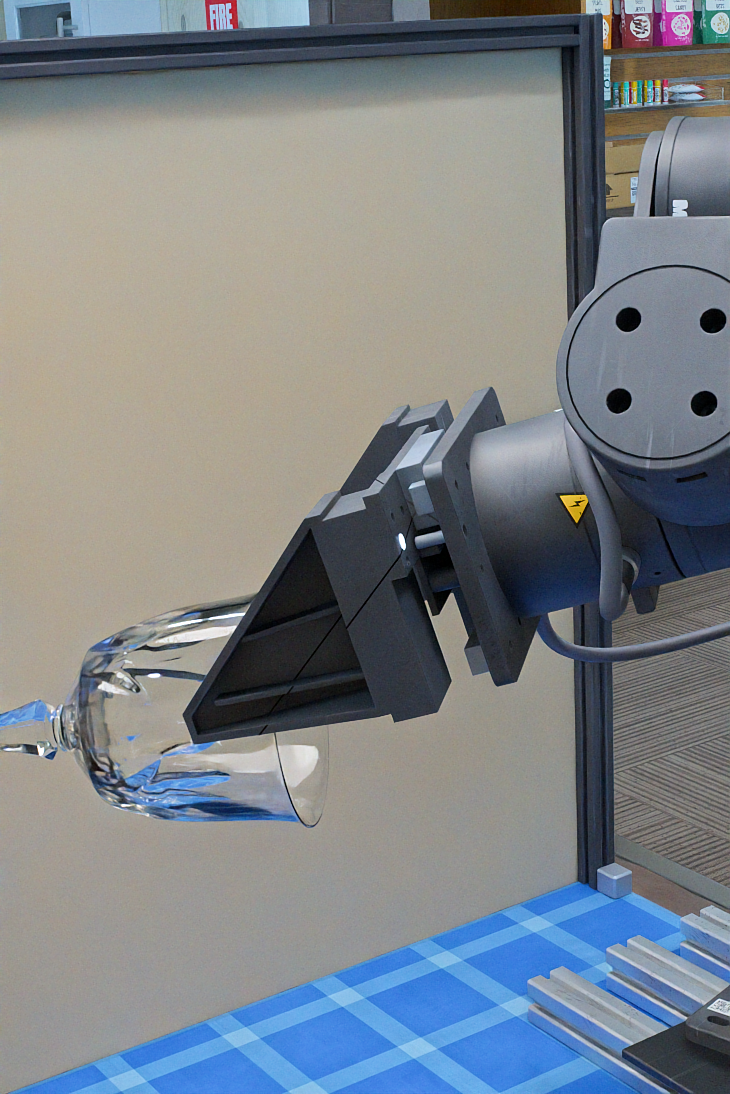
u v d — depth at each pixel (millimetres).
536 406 1215
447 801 1240
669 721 3600
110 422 1041
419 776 1222
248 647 575
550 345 1212
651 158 576
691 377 474
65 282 1008
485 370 1185
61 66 960
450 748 1233
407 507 550
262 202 1068
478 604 546
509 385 1199
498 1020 1145
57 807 1071
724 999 1066
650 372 478
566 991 1116
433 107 1122
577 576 562
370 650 542
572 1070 1085
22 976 1080
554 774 1292
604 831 1308
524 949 1232
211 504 1089
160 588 1081
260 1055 1119
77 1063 1114
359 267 1115
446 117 1129
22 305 996
